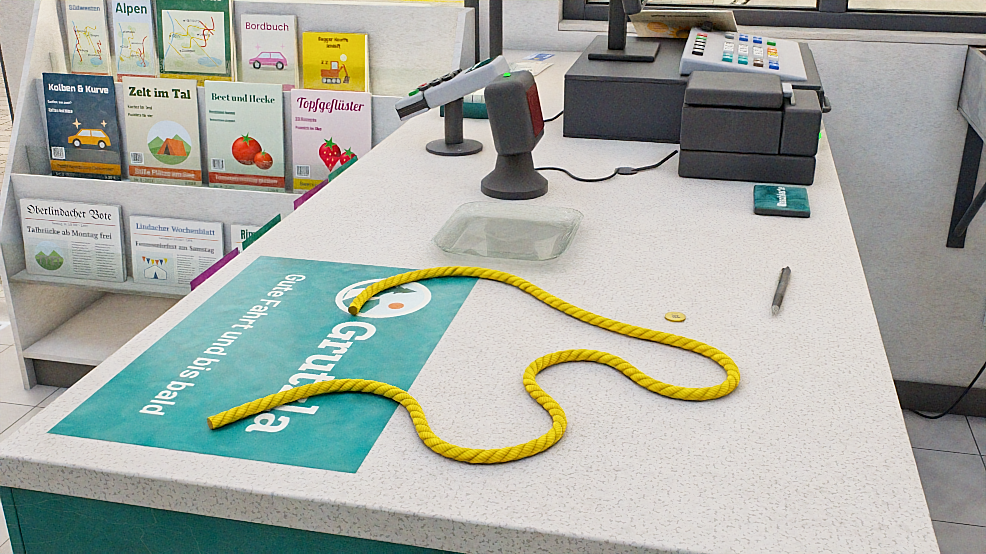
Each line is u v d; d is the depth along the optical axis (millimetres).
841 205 1413
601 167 1584
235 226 2500
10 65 2871
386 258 1230
